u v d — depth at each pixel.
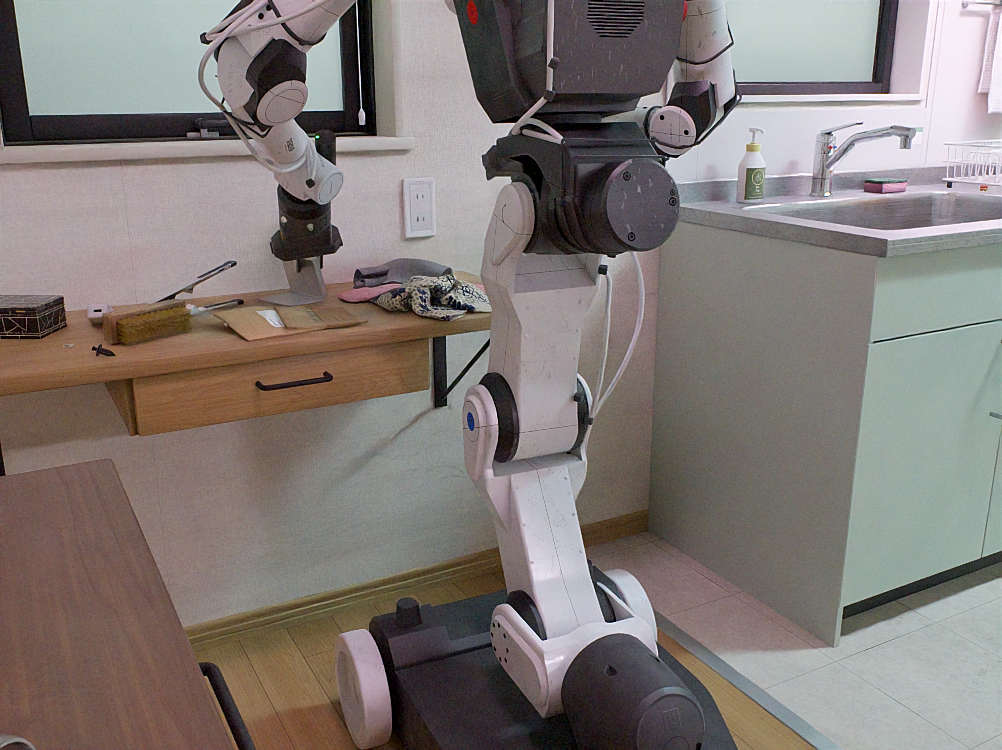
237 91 1.272
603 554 2.370
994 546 2.159
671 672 1.305
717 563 2.263
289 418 1.944
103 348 1.394
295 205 1.559
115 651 0.485
